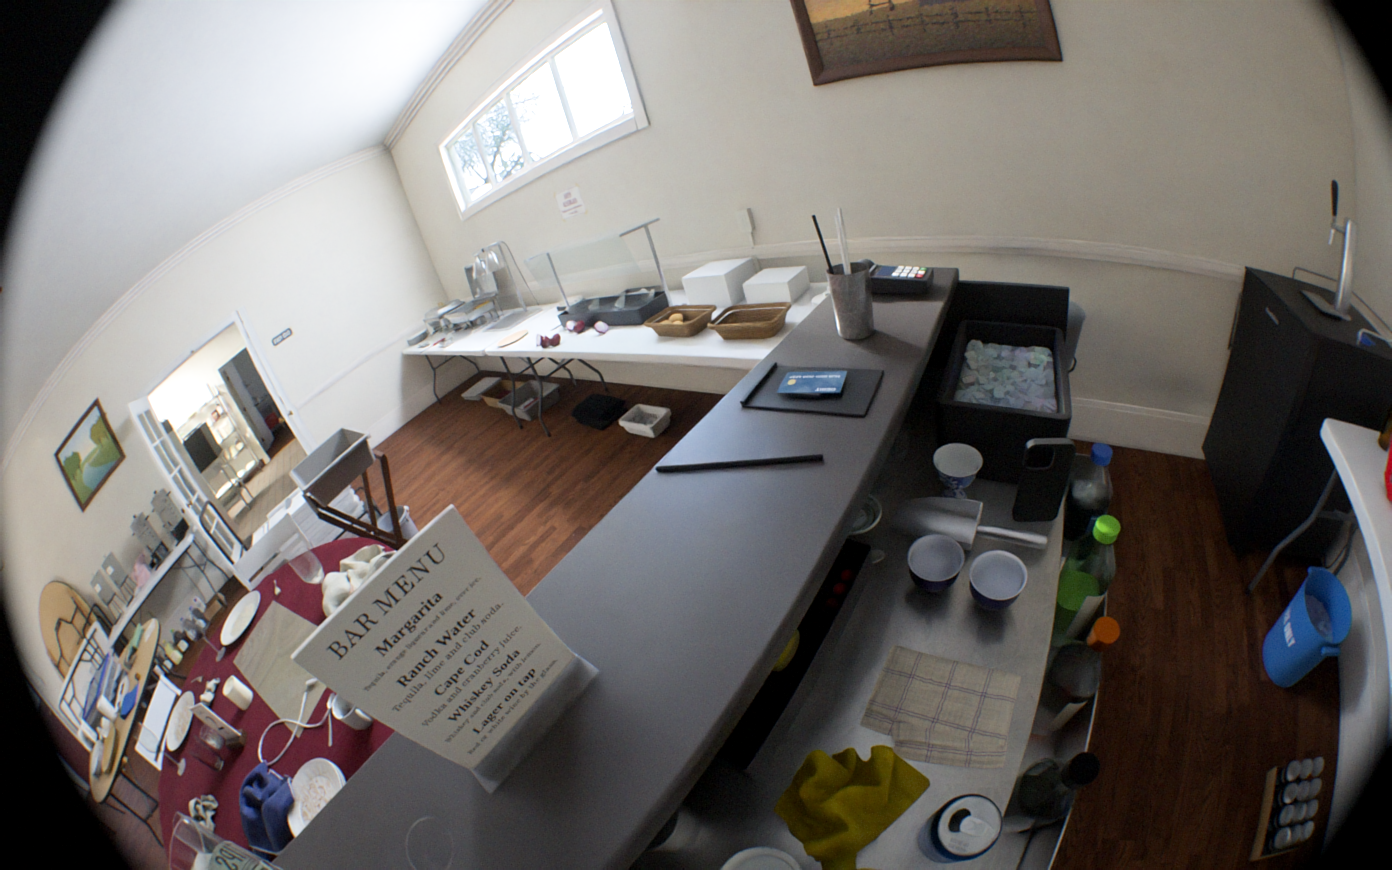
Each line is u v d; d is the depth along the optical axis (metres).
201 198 1.548
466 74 2.390
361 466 1.502
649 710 0.284
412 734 0.204
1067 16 0.793
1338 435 0.360
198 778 0.322
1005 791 0.307
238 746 0.463
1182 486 1.243
